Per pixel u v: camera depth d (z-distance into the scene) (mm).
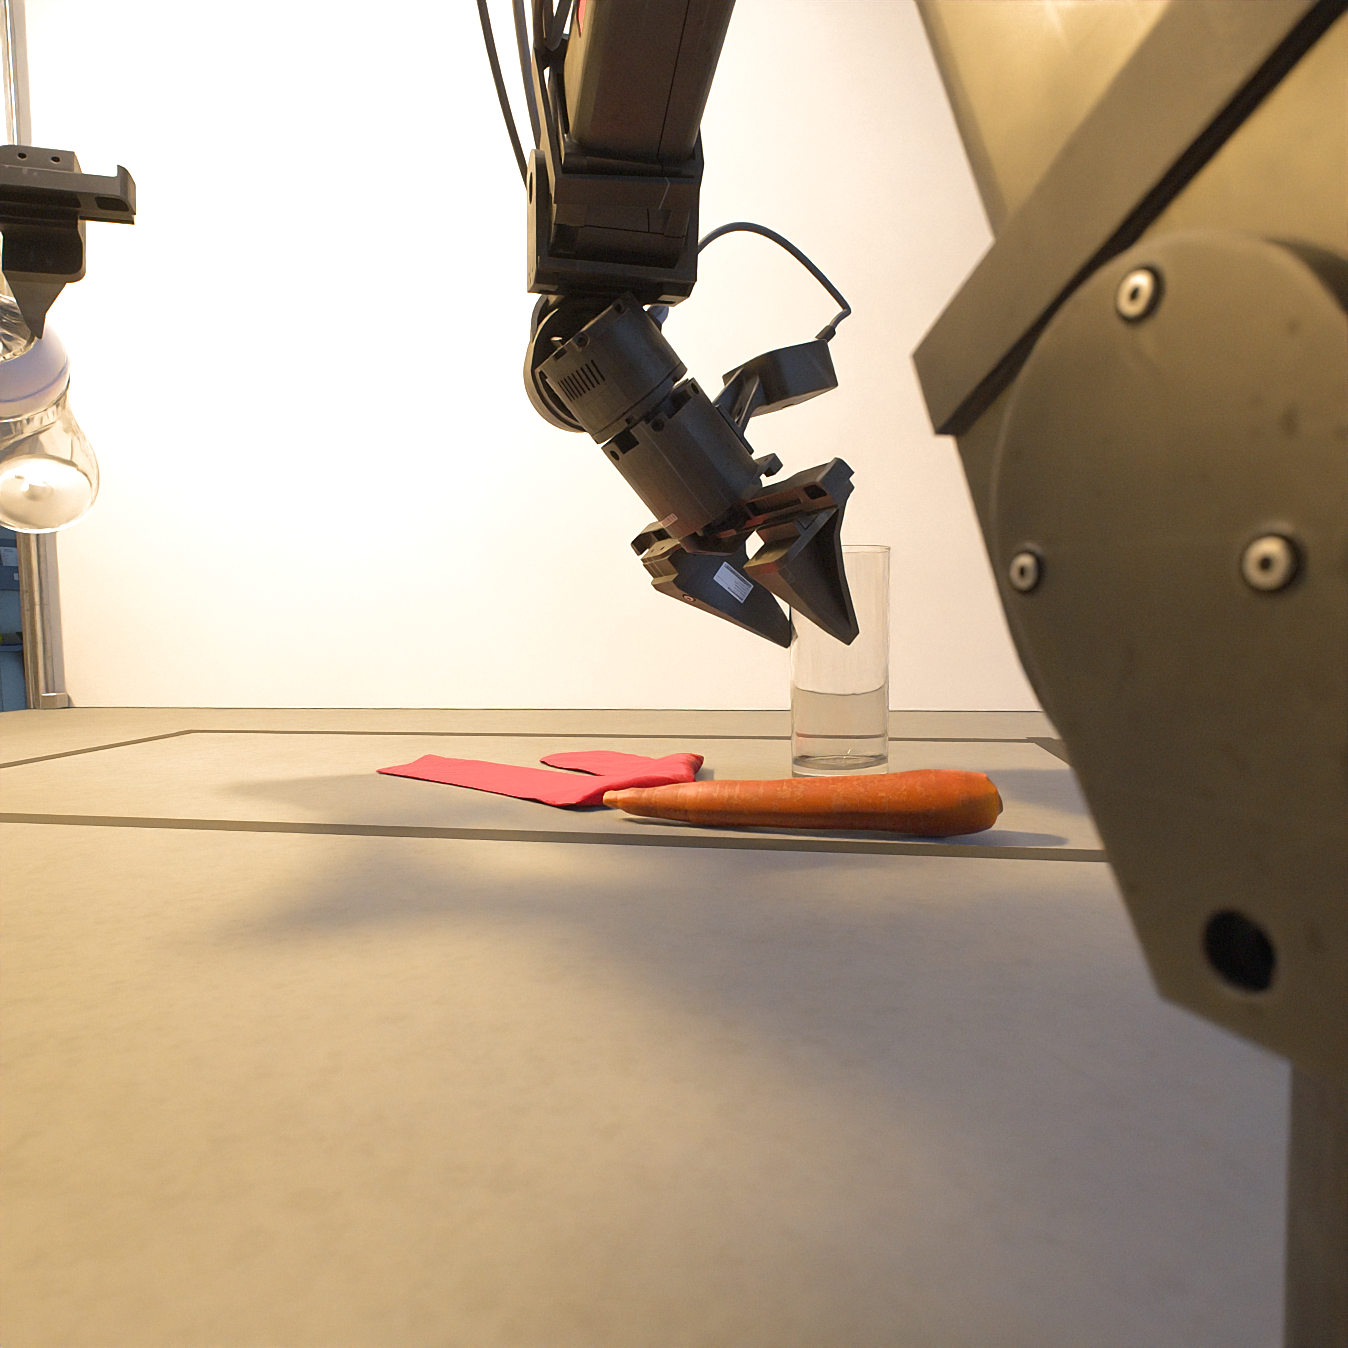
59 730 804
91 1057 192
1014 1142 156
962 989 219
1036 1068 181
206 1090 178
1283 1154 151
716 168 844
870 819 364
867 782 369
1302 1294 75
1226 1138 156
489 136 886
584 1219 138
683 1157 153
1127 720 70
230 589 978
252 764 590
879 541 836
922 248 812
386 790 491
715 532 443
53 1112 171
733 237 845
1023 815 405
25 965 245
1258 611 59
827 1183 145
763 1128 161
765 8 825
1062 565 76
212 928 273
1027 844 354
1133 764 69
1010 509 83
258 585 970
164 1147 159
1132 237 80
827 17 815
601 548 890
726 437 425
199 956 250
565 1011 211
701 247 462
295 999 220
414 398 920
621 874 323
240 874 331
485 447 908
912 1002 212
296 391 946
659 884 310
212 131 946
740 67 833
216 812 441
